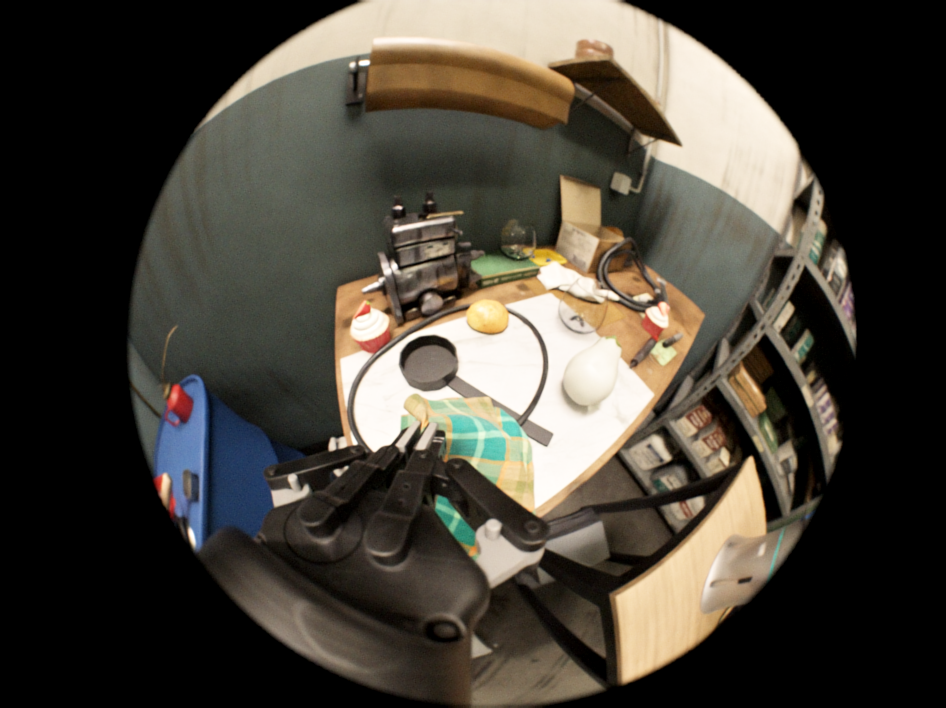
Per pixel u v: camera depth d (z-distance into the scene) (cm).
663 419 67.8
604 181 59.5
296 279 34.7
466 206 47.4
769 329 22.9
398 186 35.3
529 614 39.5
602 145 46.2
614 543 65.1
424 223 26.9
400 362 27.3
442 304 37.0
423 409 13.9
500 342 35.3
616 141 45.8
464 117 28.7
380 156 28.1
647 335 41.9
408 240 27.0
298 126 12.1
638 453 86.3
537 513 18.3
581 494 87.2
